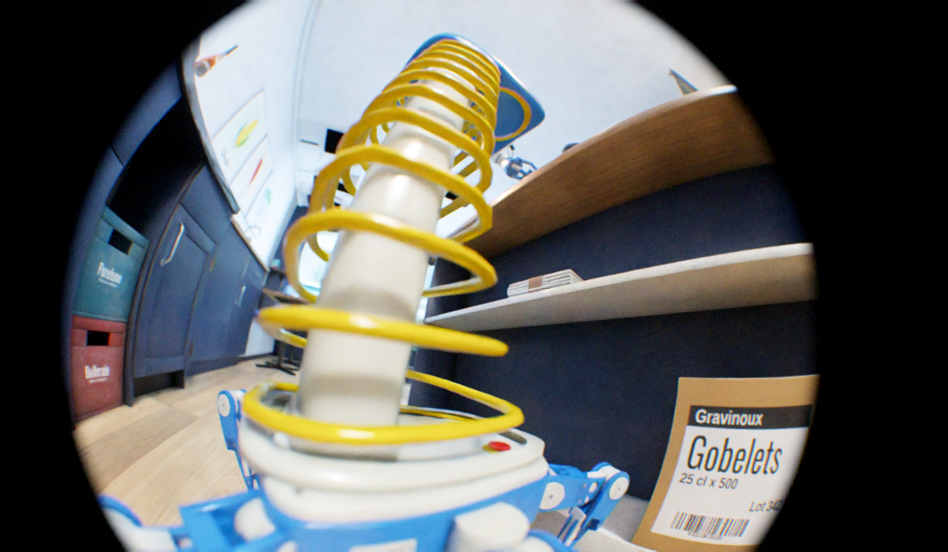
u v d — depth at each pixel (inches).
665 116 7.00
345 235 7.78
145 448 6.61
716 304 10.03
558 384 26.93
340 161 5.98
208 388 29.69
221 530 2.45
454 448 10.93
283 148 65.20
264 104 32.72
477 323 39.10
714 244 10.34
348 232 7.72
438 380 16.18
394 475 5.88
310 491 4.55
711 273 7.65
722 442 4.97
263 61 16.43
